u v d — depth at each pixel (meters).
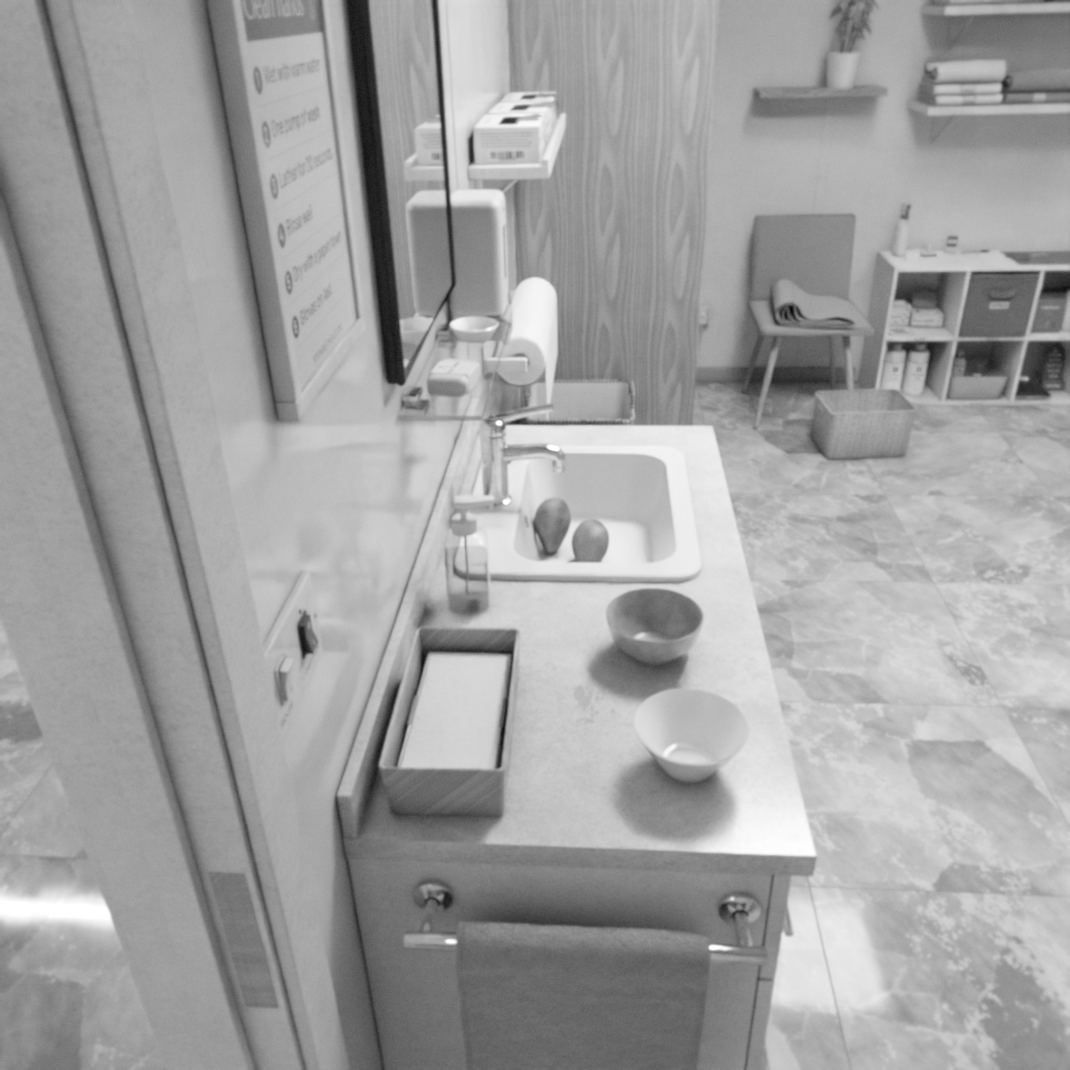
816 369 4.479
